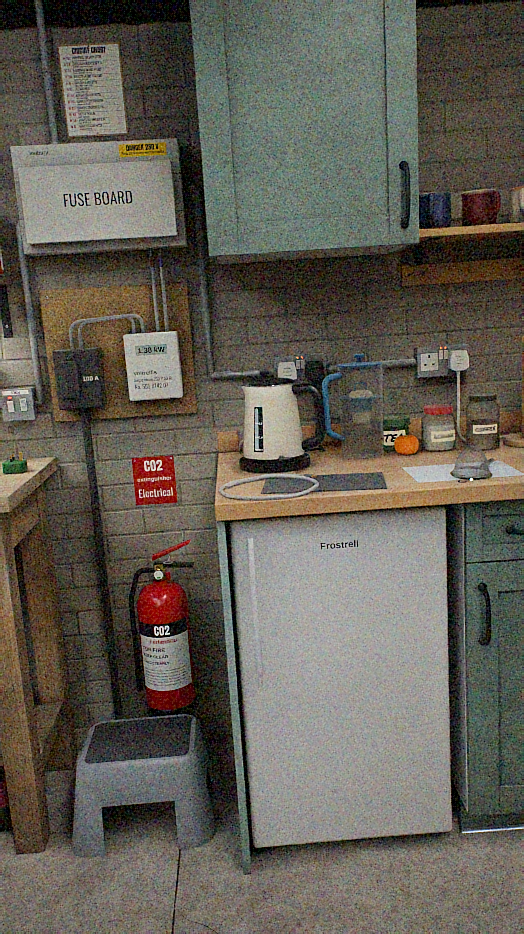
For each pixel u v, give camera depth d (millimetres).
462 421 2204
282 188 1782
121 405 2150
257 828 1816
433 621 1730
